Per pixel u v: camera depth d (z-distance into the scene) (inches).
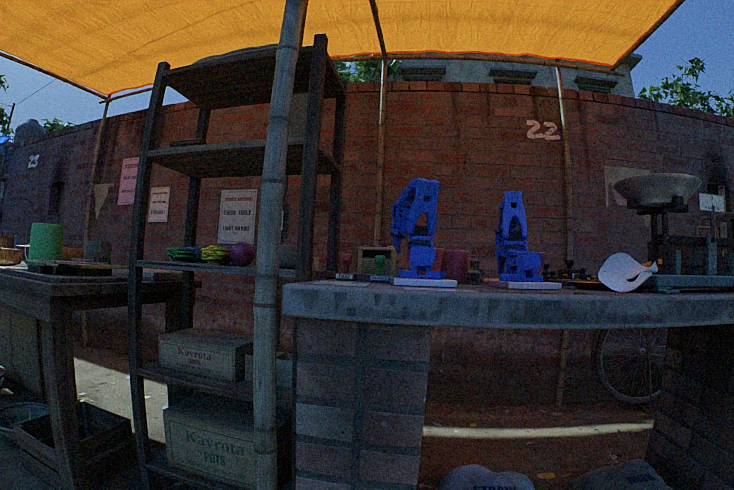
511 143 90.56
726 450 24.92
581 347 84.06
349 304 25.19
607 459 51.54
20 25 57.23
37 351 61.03
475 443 65.02
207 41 84.21
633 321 21.45
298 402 26.77
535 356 86.22
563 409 79.25
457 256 40.90
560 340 85.39
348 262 37.01
